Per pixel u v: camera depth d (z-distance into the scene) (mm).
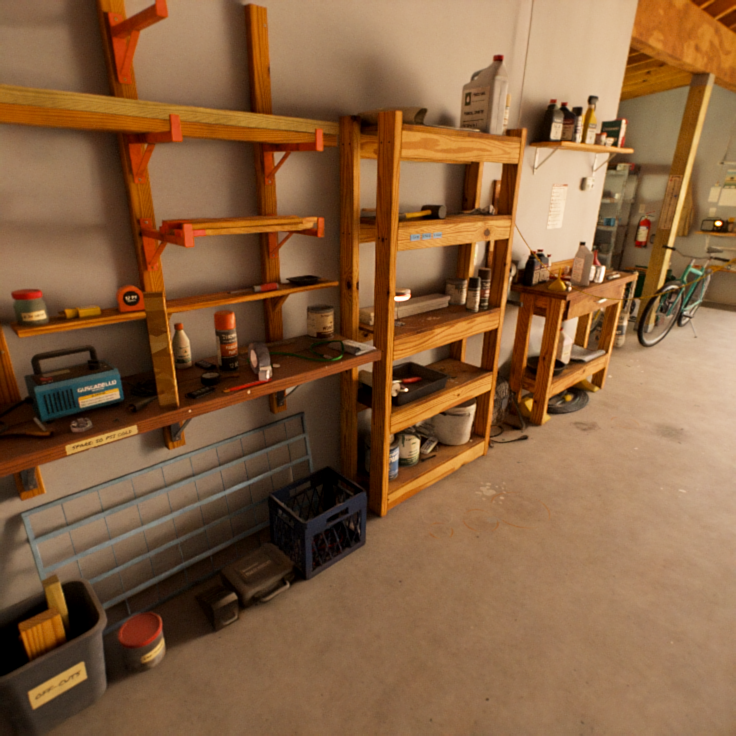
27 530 1558
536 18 2602
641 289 5886
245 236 1812
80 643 1394
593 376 3890
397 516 2378
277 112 1765
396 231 1901
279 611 1851
